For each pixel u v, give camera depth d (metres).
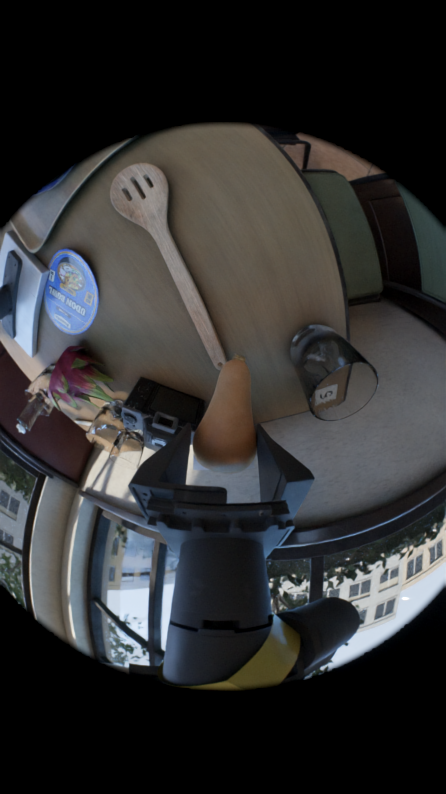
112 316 0.160
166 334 0.186
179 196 0.057
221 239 0.100
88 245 0.077
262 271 0.124
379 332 0.360
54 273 0.085
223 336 0.186
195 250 0.109
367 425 0.247
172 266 0.113
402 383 0.235
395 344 0.298
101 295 0.135
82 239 0.066
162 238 0.088
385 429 0.217
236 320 0.169
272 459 0.109
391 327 0.339
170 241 0.092
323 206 0.114
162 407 0.225
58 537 0.354
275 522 0.067
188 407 0.246
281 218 0.074
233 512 0.068
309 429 0.315
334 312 0.143
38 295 0.090
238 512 0.068
